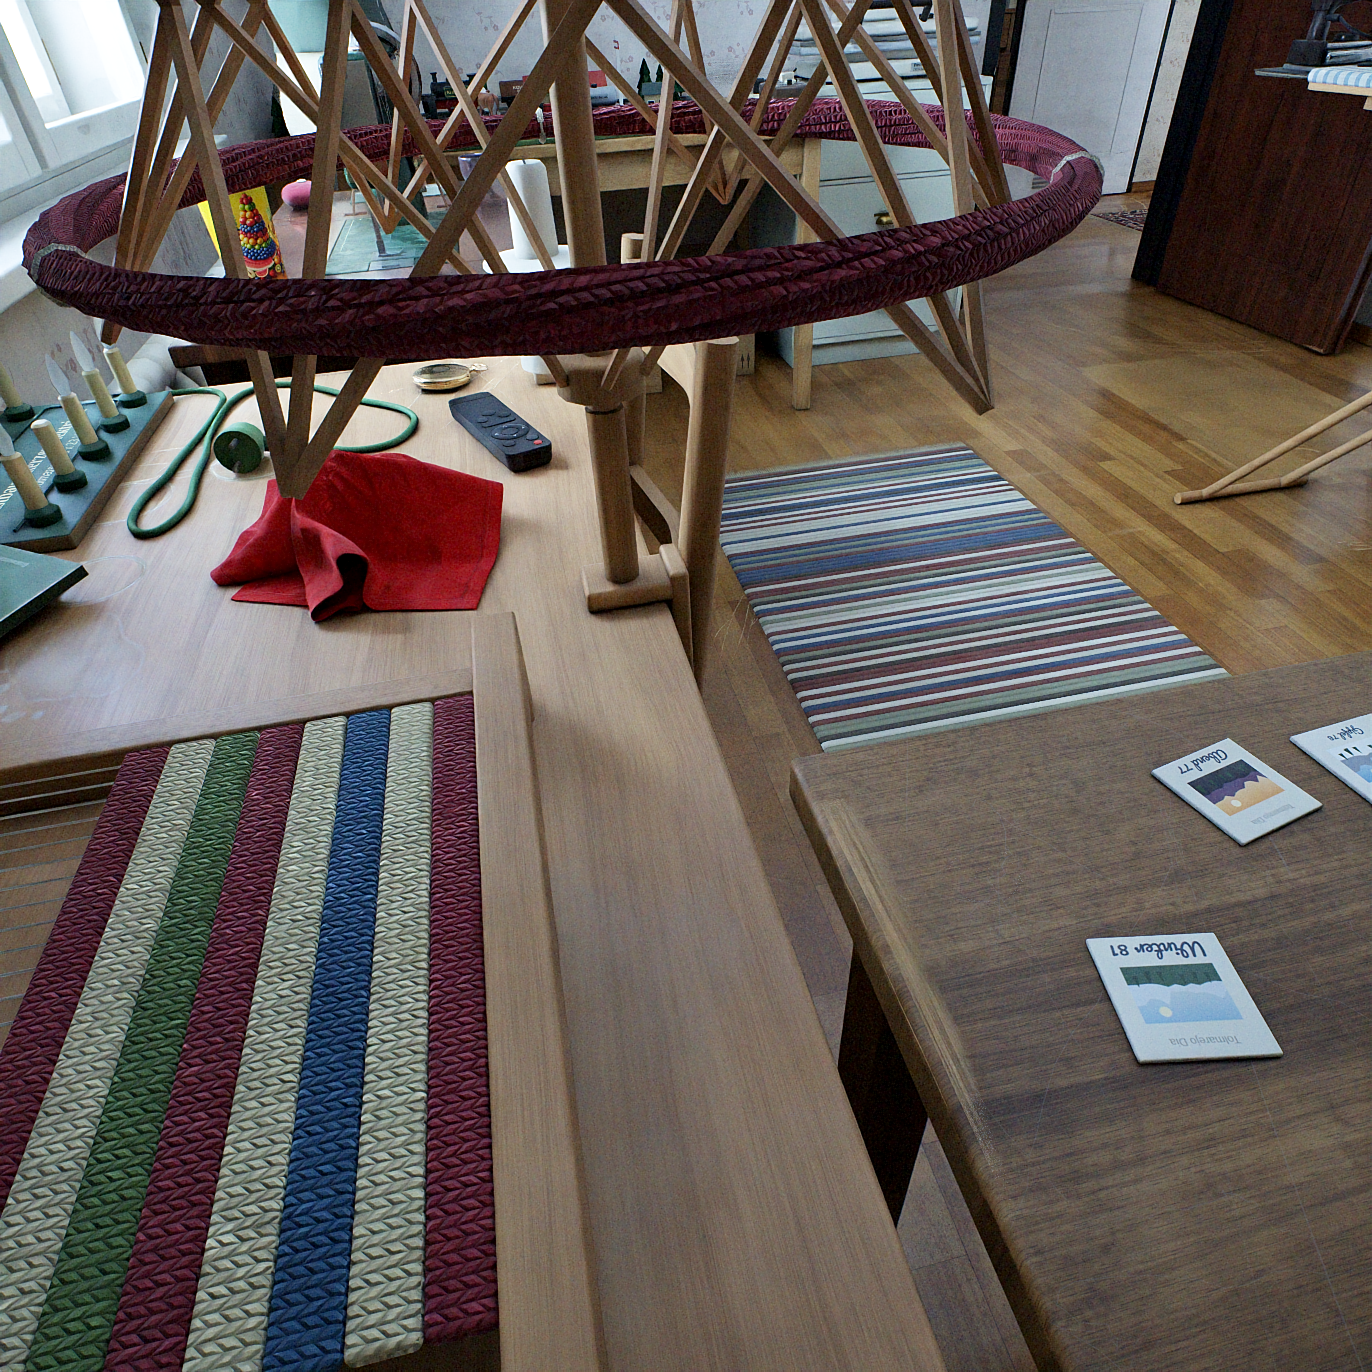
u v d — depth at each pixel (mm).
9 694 494
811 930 1229
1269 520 2060
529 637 516
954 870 369
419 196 1377
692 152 2222
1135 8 4451
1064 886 360
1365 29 2542
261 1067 256
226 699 482
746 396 2816
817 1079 302
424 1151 237
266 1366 199
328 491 568
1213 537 2011
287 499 581
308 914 298
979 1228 281
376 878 311
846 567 1966
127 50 1579
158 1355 202
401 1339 202
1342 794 393
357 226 1385
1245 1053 299
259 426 795
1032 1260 256
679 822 397
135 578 590
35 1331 208
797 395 2675
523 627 524
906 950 340
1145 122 4822
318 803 339
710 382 531
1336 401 2587
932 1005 321
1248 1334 240
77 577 562
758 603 1868
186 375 1175
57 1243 222
